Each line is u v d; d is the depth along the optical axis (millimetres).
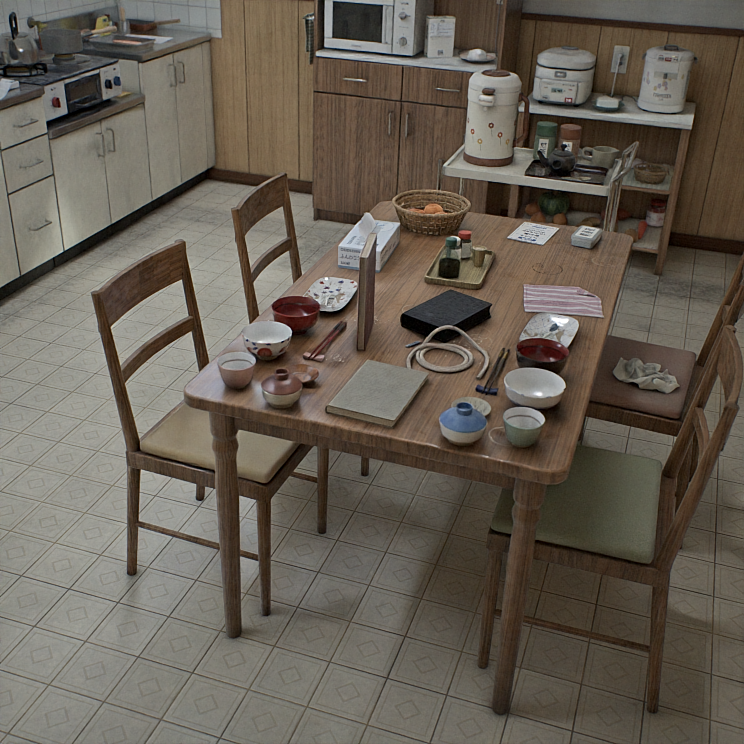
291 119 5404
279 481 2360
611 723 2240
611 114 4410
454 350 2261
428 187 4851
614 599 2612
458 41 4903
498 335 2352
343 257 2679
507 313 2467
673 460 2365
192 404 2054
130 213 5008
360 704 2262
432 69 4579
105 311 2256
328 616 2515
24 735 2155
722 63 4568
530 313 2471
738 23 4472
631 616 2556
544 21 4739
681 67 4345
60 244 4376
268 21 5193
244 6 5199
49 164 4196
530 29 4776
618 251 2882
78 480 3009
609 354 2900
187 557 2703
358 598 2579
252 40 5270
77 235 4488
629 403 2664
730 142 4713
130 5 5405
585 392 2116
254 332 2232
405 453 1931
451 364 2210
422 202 3094
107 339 2277
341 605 2553
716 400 3596
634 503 2233
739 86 4589
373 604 2560
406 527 2856
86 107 4360
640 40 4638
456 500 2983
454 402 2025
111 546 2734
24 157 4030
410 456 2007
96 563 2668
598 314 2471
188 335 3918
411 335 2335
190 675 2323
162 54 4884
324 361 2202
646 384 2691
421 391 2095
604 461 2384
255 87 5388
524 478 1865
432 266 2695
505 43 4501
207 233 4948
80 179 4431
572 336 2323
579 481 2304
